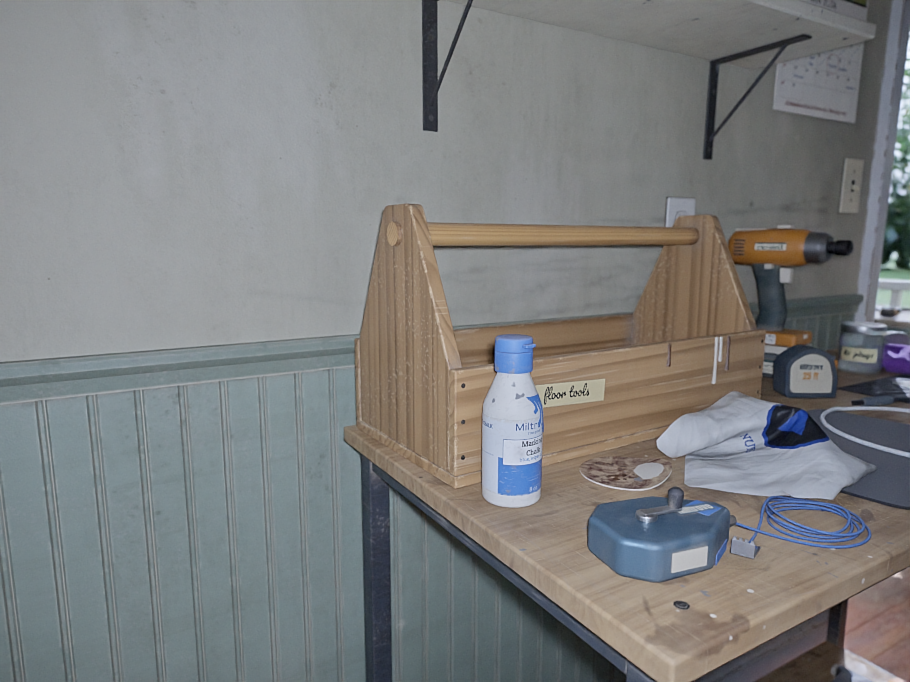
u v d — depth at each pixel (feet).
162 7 2.121
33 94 1.977
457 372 1.867
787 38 3.138
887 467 2.101
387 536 2.599
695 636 1.218
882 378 3.483
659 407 2.413
